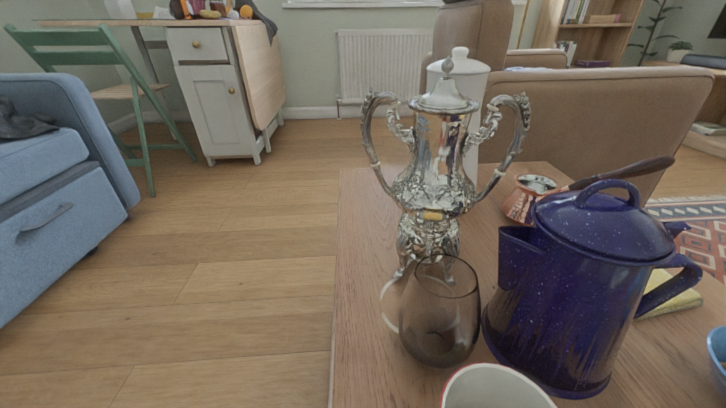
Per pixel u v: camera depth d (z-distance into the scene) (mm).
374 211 587
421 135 333
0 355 793
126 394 704
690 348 339
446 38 1141
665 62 2137
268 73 1936
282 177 1673
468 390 237
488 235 518
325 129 2410
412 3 2257
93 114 1090
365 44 2347
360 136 2255
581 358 272
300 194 1506
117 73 2388
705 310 382
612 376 313
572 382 286
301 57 2426
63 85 999
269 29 1963
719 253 1086
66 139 984
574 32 2436
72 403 690
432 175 345
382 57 2402
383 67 2441
